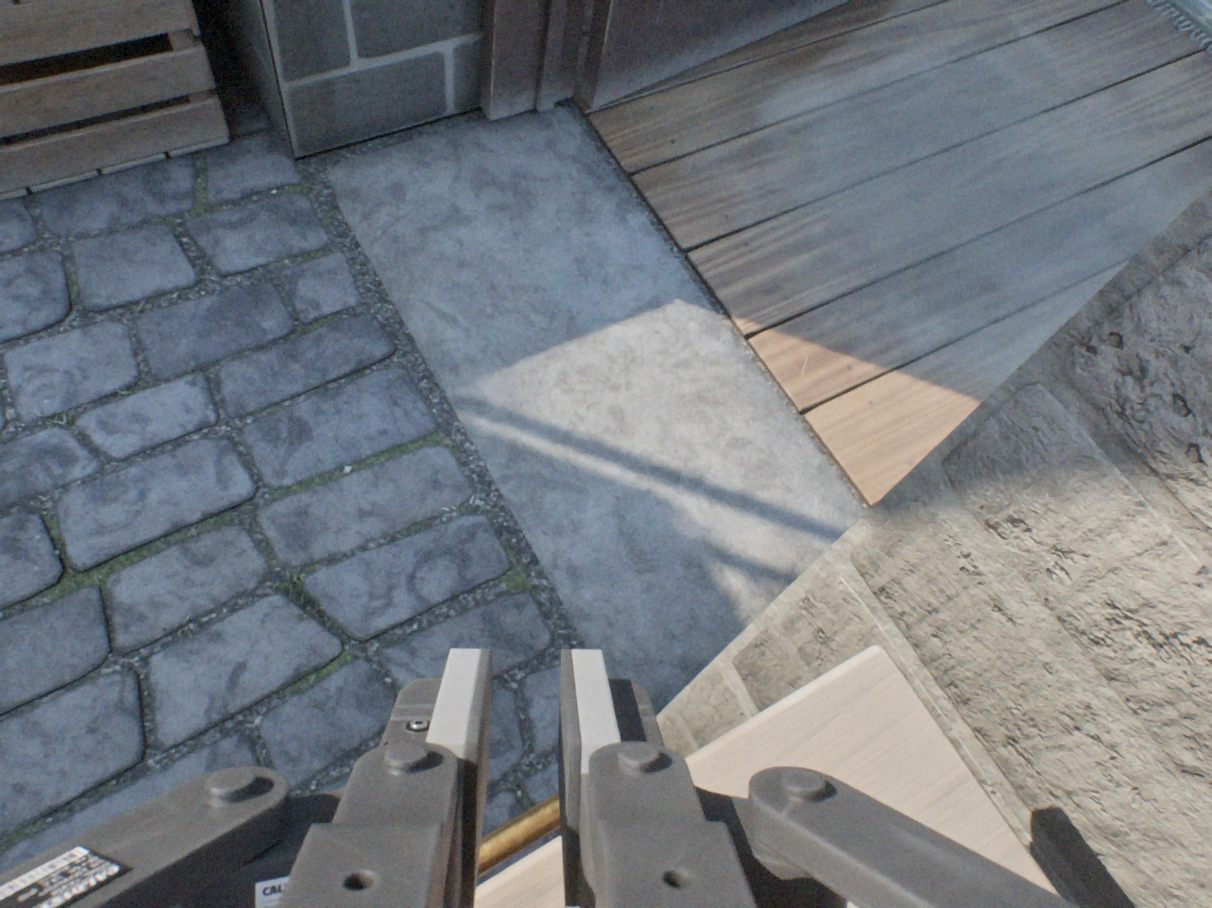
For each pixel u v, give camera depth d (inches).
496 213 52.72
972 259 55.84
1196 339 9.65
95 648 38.54
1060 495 12.01
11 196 48.32
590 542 43.72
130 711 37.47
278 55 46.47
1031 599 13.40
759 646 22.22
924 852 3.65
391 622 40.53
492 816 37.38
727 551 44.47
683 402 48.22
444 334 48.29
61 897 3.21
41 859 3.45
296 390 45.46
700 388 48.82
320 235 50.21
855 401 49.66
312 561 41.50
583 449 46.06
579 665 5.58
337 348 46.88
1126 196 60.25
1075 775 13.97
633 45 54.69
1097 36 67.91
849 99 61.25
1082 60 66.38
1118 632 12.07
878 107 61.24
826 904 3.90
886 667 11.48
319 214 51.05
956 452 13.49
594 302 50.60
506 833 16.63
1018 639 13.91
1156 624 11.50
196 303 47.11
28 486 41.36
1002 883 3.47
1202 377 9.75
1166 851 13.01
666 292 51.71
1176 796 12.53
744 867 3.94
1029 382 11.86
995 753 15.54
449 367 47.39
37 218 48.33
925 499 14.58
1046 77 64.98
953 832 10.64
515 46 52.02
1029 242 57.14
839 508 46.47
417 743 4.29
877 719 11.15
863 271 54.20
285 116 49.98
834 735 10.98
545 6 50.77
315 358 46.41
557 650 41.10
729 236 54.15
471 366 47.56
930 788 10.84
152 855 3.47
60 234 47.99
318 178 52.30
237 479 42.80
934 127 61.02
